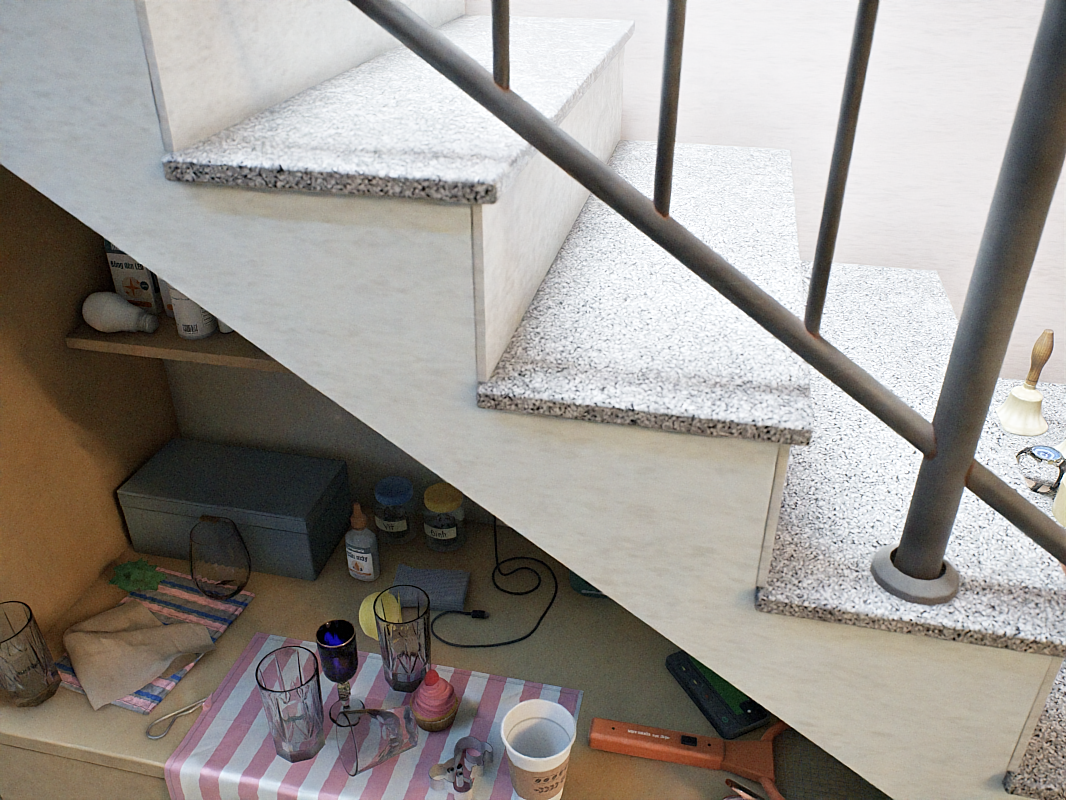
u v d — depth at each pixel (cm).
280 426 158.6
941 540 78.5
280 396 155.3
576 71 102.4
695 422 73.3
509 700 125.0
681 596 84.3
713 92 143.8
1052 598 80.4
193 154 72.6
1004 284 66.2
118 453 148.0
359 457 158.1
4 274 120.1
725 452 75.5
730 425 72.7
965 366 70.3
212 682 127.8
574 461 79.3
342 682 117.6
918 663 82.0
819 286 70.7
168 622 137.4
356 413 82.1
